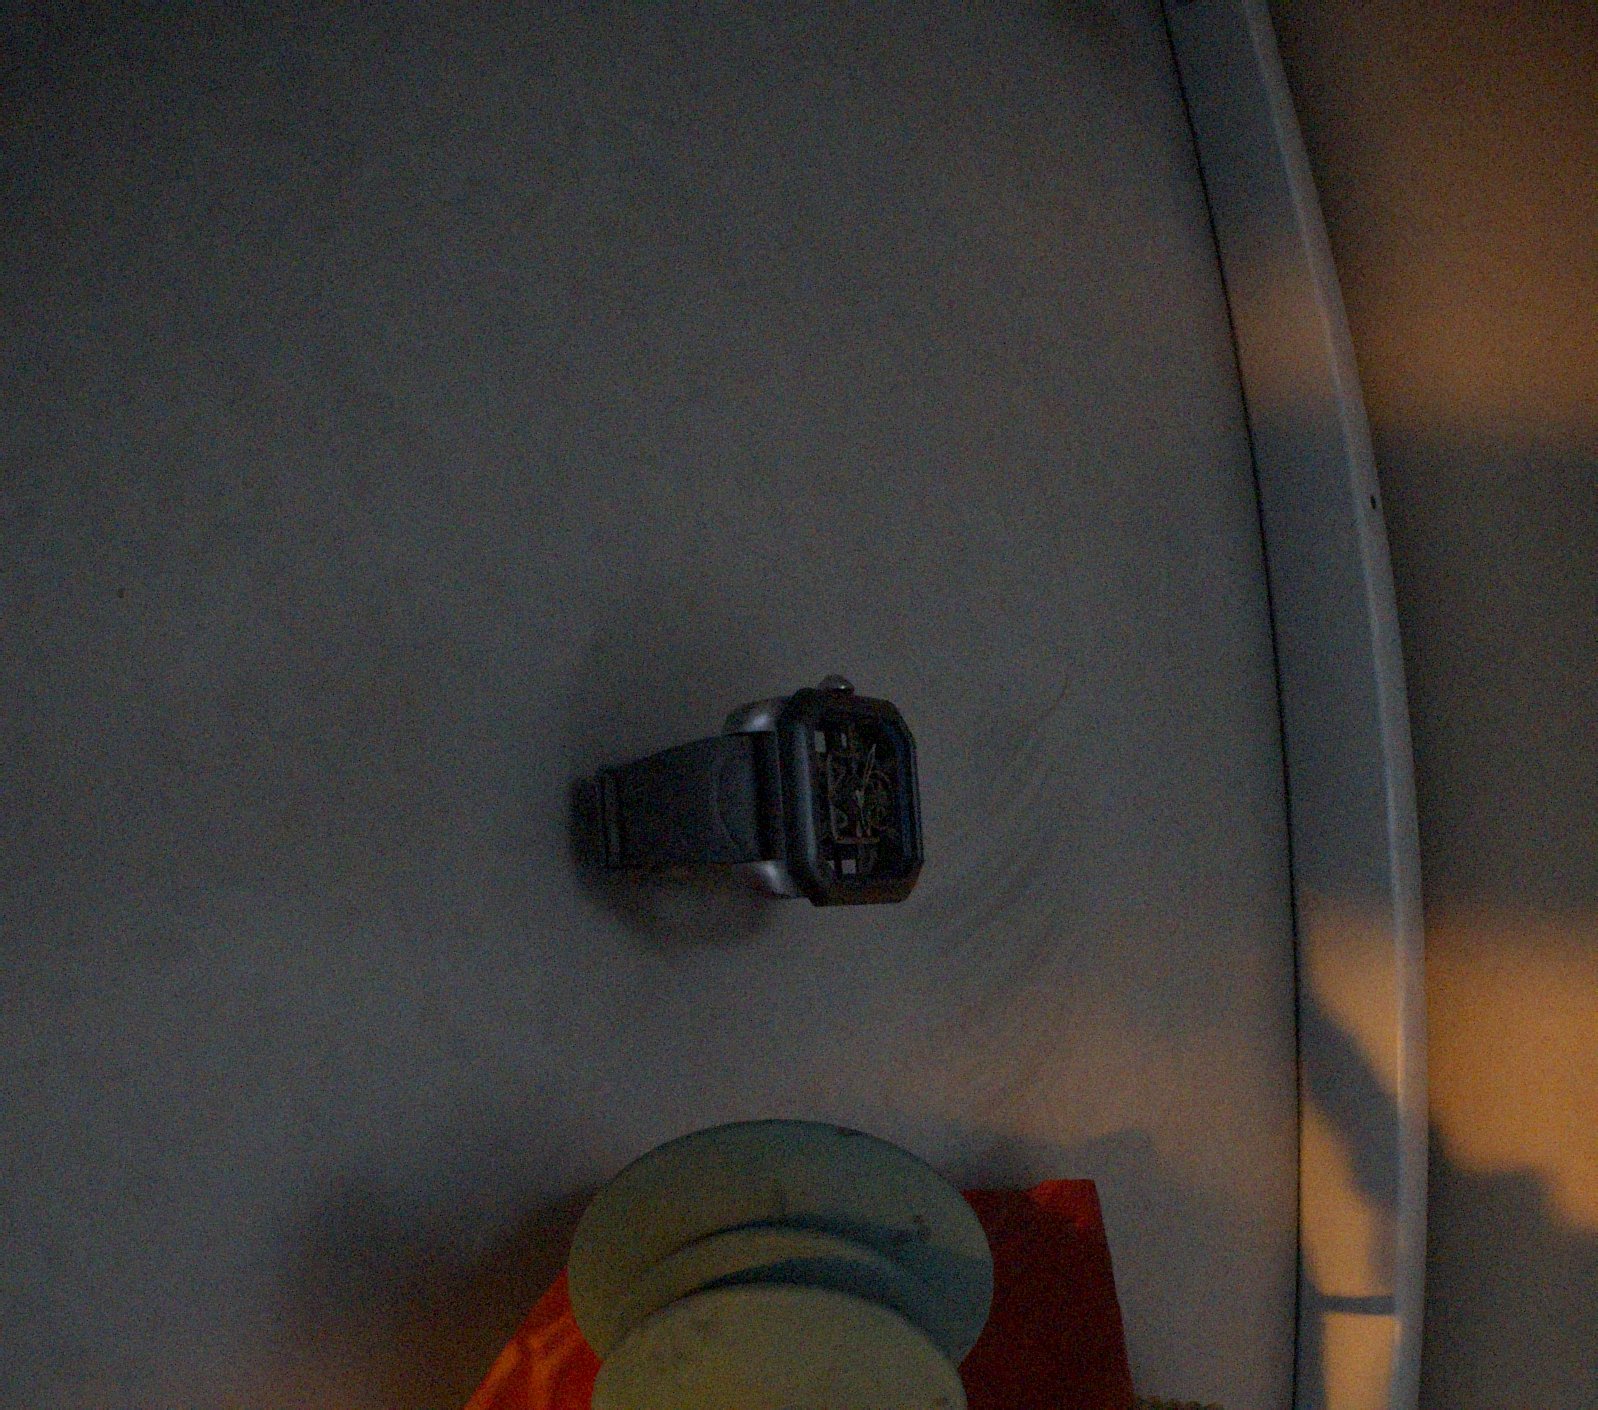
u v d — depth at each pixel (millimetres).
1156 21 426
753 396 216
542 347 177
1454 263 424
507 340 171
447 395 163
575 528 184
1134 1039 334
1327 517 425
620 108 186
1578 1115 428
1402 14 416
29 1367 118
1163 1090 349
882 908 245
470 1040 170
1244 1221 402
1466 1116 455
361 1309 155
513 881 176
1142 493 353
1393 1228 425
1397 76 423
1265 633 437
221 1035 140
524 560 176
